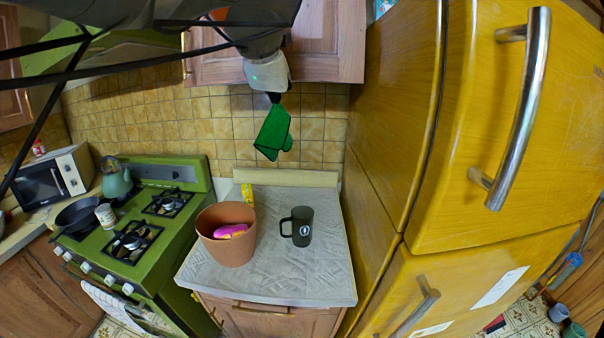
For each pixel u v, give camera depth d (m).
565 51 0.102
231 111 0.873
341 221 0.736
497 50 0.129
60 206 0.658
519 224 0.223
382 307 0.330
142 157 0.925
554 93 0.130
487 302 0.351
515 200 0.203
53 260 0.546
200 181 0.942
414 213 0.263
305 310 0.535
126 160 0.931
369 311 0.382
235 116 0.880
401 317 0.353
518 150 0.117
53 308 0.462
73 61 0.085
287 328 0.623
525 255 0.263
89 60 0.440
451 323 0.401
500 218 0.219
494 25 0.118
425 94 0.235
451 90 0.177
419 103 0.253
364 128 0.563
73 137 0.997
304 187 0.980
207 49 0.163
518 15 0.105
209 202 0.988
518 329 0.638
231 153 0.960
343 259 0.561
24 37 0.470
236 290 0.454
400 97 0.317
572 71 0.109
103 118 0.918
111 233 0.618
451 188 0.202
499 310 0.401
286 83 0.431
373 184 0.471
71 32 0.297
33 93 0.638
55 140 0.869
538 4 0.091
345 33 0.432
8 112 0.407
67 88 0.829
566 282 0.591
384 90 0.393
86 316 0.645
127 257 0.526
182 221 0.756
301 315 0.555
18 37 0.360
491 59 0.135
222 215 0.606
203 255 0.557
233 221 0.624
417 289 0.297
